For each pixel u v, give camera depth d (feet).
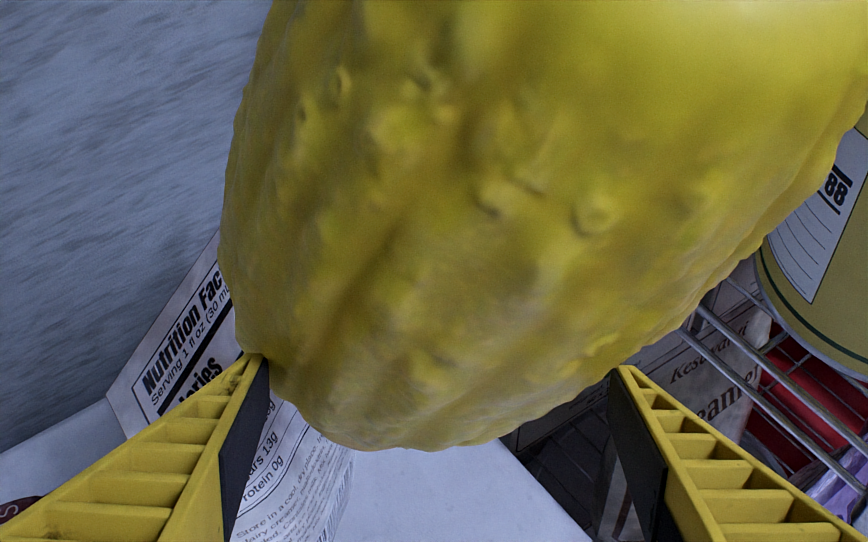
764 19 0.346
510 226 0.424
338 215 0.475
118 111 1.882
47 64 1.714
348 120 0.441
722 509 0.485
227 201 0.633
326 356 0.586
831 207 1.369
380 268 0.485
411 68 0.397
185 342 1.365
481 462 2.126
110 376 2.351
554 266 0.430
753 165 0.397
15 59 1.665
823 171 0.439
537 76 0.366
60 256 2.017
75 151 1.876
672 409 0.605
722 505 0.485
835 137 0.422
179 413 0.564
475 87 0.388
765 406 1.584
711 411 2.403
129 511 0.446
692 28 0.342
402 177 0.435
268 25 0.519
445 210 0.432
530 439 2.977
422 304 0.491
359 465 2.124
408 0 0.386
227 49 1.956
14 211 1.870
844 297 1.423
